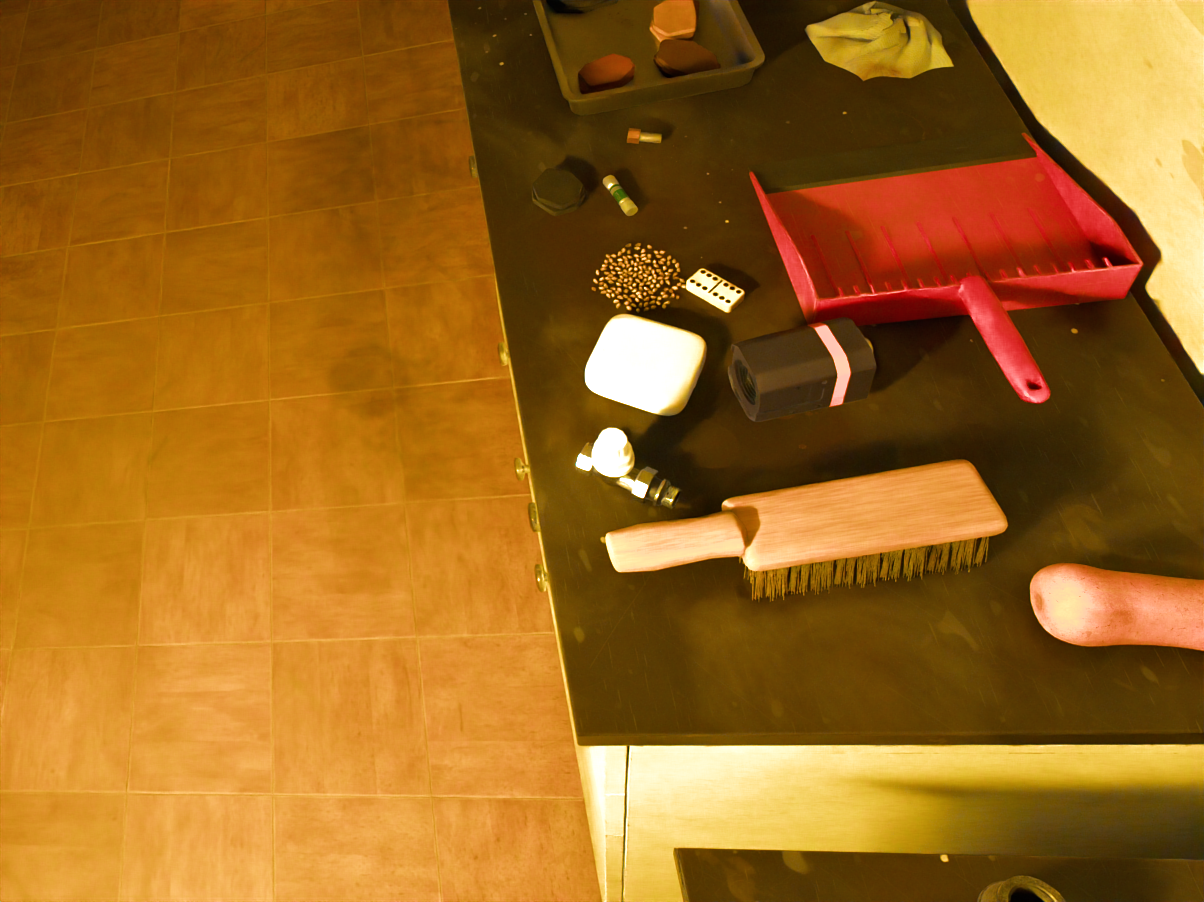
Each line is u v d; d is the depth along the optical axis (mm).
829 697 870
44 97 3067
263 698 1845
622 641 943
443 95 2582
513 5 1476
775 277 1108
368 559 1938
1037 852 1032
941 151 1133
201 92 2867
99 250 2626
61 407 2367
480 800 1648
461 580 1862
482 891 1576
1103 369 956
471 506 1938
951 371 996
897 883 786
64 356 2454
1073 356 971
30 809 1853
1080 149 1066
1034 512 904
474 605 1830
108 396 2345
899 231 1093
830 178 1151
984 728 826
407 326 2214
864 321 1044
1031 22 1118
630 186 1233
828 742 867
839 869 801
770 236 1139
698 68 1282
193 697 1884
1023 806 938
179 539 2080
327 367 2214
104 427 2296
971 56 1197
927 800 949
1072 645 840
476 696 1741
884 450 972
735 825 1057
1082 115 1054
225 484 2122
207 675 1900
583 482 1040
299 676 1849
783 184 1165
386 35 2775
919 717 843
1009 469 930
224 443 2180
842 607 906
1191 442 900
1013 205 1071
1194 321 936
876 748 867
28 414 2384
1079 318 989
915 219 1095
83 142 2893
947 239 1071
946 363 1002
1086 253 1020
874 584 906
